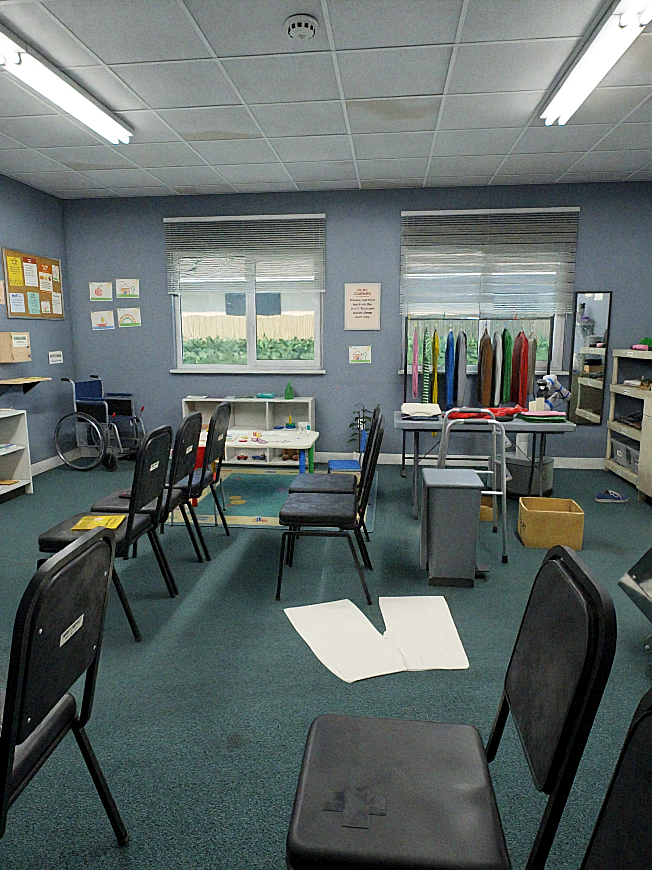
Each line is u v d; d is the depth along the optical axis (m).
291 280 5.776
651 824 0.665
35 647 1.046
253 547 3.647
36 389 5.563
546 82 3.232
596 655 0.892
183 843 1.520
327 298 5.793
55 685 1.170
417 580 3.151
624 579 2.453
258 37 2.736
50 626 1.088
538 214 5.404
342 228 5.663
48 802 1.654
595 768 1.780
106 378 6.210
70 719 1.410
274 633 2.594
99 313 6.098
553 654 1.027
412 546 3.658
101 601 1.321
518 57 2.929
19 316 5.259
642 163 4.764
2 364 5.066
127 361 6.150
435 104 3.538
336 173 5.044
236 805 1.644
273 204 5.703
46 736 1.292
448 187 5.486
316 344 5.932
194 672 2.295
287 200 5.681
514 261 5.496
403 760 1.193
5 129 3.944
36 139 4.145
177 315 6.076
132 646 2.487
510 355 5.122
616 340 5.536
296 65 3.018
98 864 1.460
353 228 5.651
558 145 4.302
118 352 6.145
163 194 5.788
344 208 5.630
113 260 5.986
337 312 5.804
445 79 3.202
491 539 3.779
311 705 2.089
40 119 3.765
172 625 2.667
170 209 5.830
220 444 3.585
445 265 5.581
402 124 3.865
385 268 5.678
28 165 4.773
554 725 0.957
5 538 3.816
